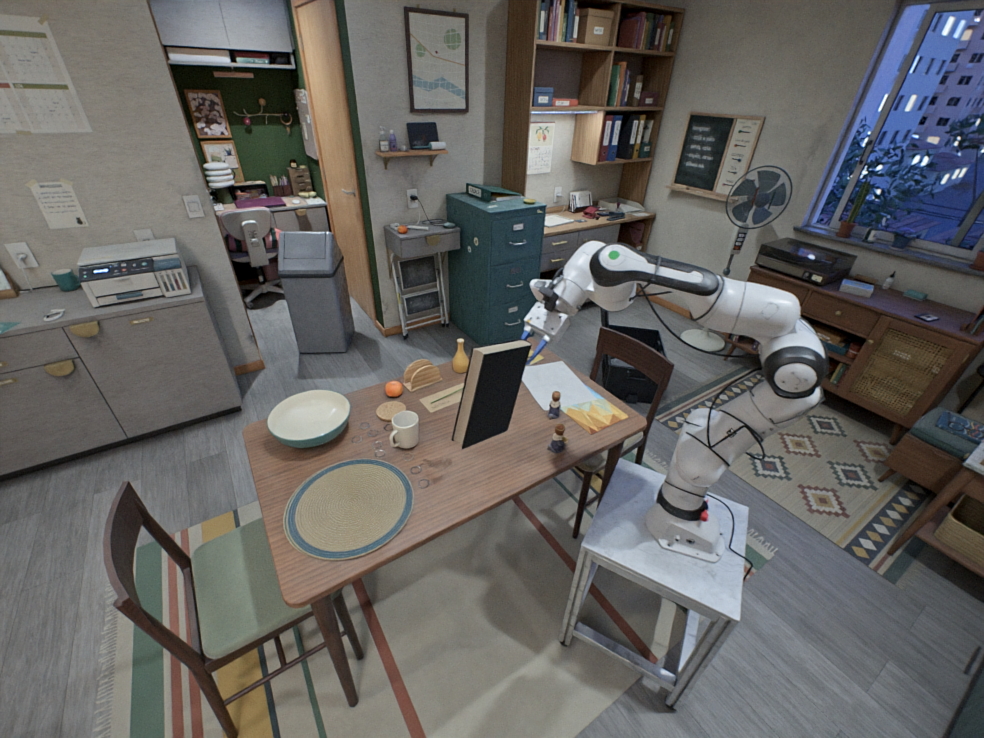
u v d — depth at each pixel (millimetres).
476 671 1496
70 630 1573
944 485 2036
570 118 3395
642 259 890
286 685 1446
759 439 998
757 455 2420
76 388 2053
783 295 854
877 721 1412
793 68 2720
